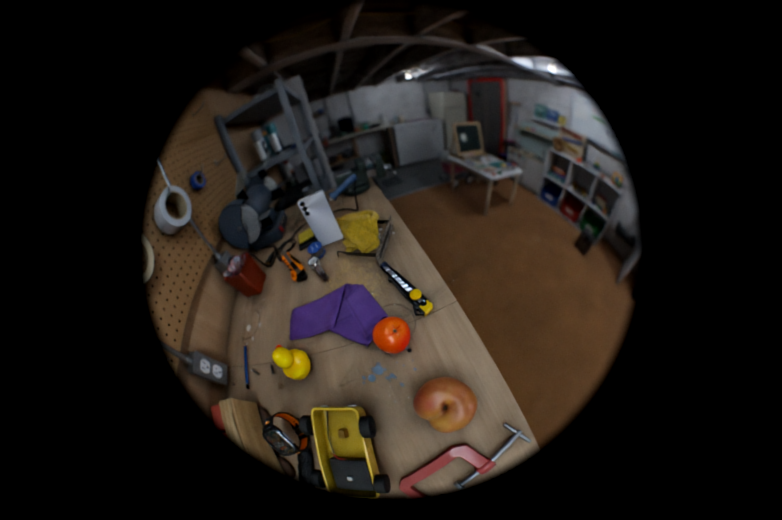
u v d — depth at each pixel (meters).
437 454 0.133
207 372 0.169
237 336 0.326
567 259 1.173
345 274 0.426
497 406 0.170
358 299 0.350
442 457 0.122
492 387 0.196
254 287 0.400
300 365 0.243
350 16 0.242
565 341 0.734
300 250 0.522
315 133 1.156
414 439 0.161
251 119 0.659
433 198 2.225
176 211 0.216
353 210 0.630
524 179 2.044
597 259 1.025
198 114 0.236
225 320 0.346
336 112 2.595
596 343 0.571
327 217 0.462
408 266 0.409
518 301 1.084
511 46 0.499
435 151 3.166
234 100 0.496
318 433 0.146
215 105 0.342
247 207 0.416
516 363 0.790
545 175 1.612
